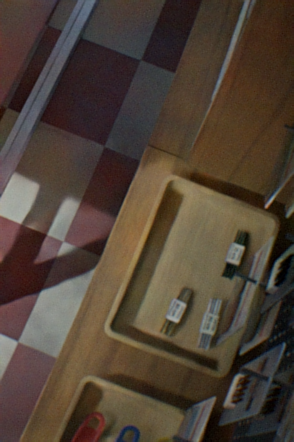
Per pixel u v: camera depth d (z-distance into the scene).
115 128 2.300
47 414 1.227
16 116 2.317
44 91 2.101
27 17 1.472
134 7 2.476
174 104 1.466
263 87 1.096
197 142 1.322
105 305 1.307
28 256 2.139
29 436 1.211
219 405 1.227
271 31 0.979
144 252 1.340
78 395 1.208
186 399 1.234
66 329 2.051
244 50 1.041
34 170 2.246
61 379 1.253
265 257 0.888
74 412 1.219
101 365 1.262
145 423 1.214
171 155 1.423
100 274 1.330
